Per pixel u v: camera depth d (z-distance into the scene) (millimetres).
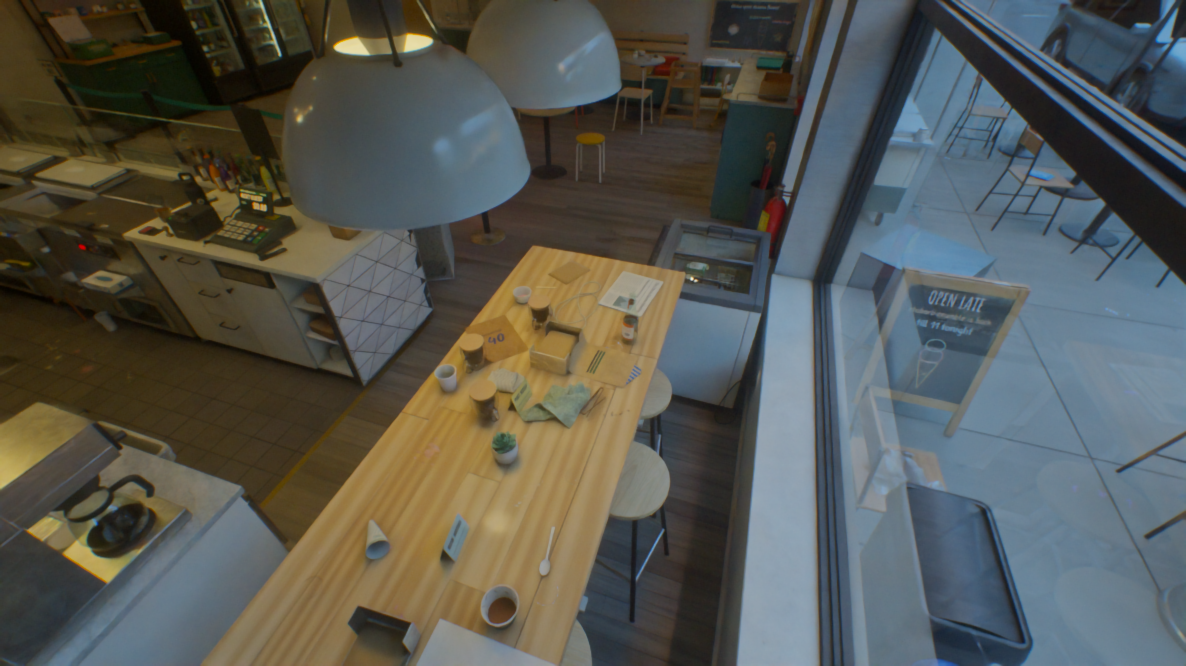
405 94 951
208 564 1597
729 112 4247
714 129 6781
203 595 1605
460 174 1014
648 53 7340
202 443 2898
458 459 1548
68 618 1289
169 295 3225
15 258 3535
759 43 6855
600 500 1439
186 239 2834
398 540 1354
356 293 2903
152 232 2908
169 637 1524
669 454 2816
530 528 1377
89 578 1315
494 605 1222
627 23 7243
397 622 1154
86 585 1312
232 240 2767
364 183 969
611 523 2507
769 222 3038
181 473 1687
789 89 4070
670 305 2130
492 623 1191
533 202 5182
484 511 1416
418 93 959
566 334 1918
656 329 2011
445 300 3918
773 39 6776
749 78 4647
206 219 2853
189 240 2845
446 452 1568
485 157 1043
